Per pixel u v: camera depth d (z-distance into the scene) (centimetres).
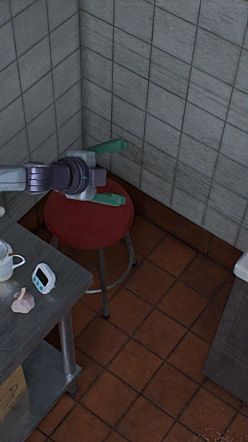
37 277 163.8
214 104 207.3
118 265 264.9
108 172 273.9
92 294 256.8
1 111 209.1
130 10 202.4
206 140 221.5
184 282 261.3
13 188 105.1
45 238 271.4
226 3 177.6
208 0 180.8
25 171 106.3
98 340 245.5
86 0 211.9
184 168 239.9
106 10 209.2
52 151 251.5
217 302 256.4
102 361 240.6
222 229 250.8
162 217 270.7
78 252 268.0
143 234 274.2
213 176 232.3
